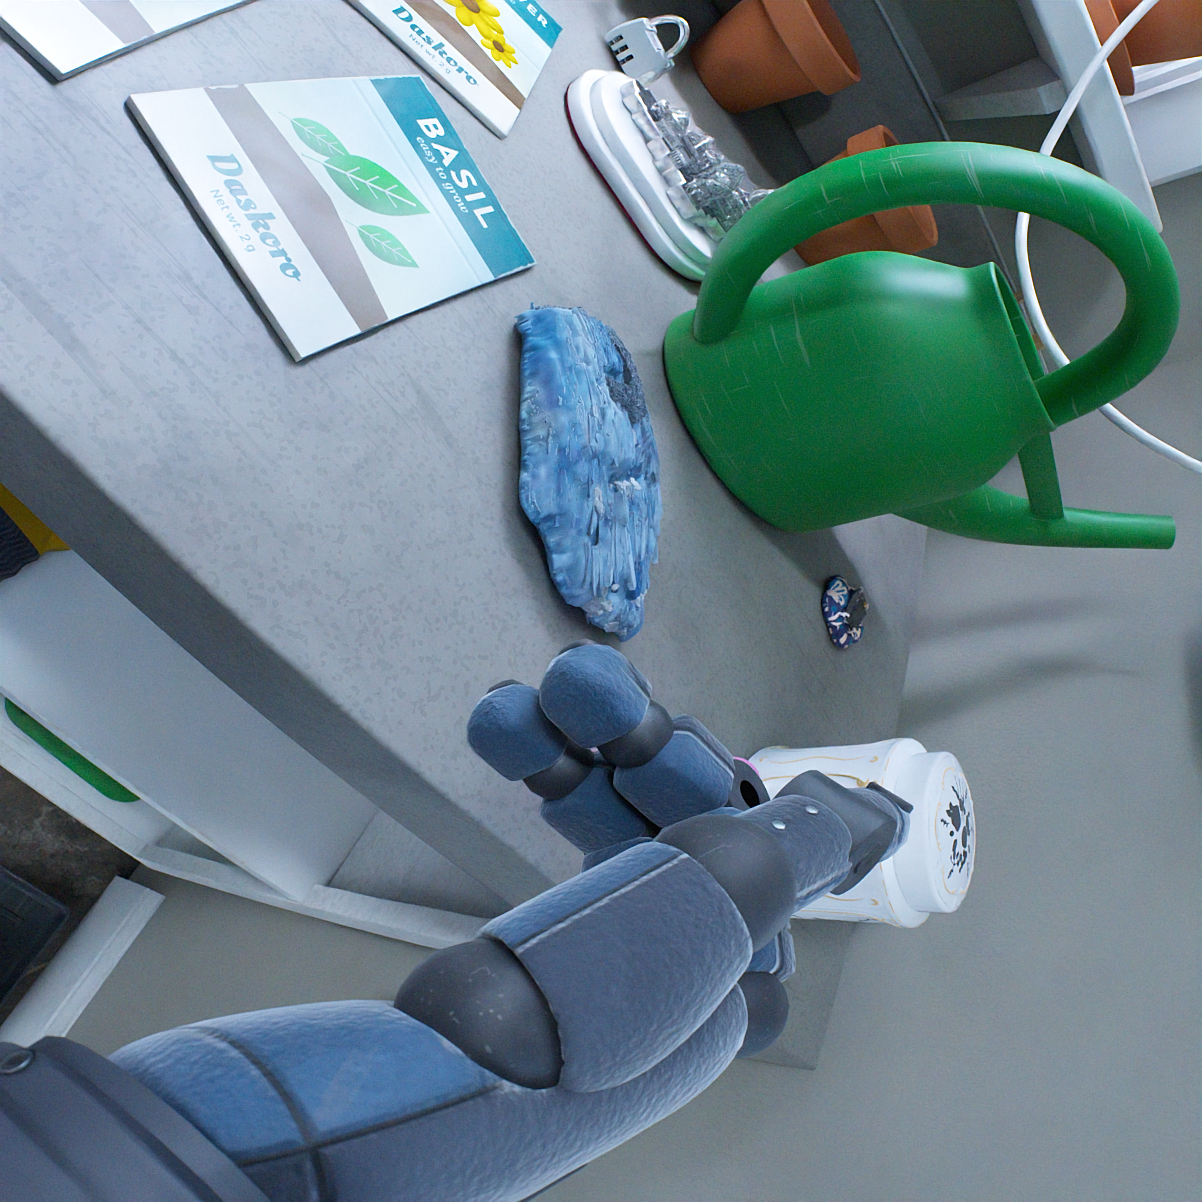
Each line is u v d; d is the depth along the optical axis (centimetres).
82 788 78.5
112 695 49.8
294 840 58.0
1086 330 59.3
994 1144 26.3
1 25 13.3
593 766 15.1
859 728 40.1
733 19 39.9
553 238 27.6
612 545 23.0
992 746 41.9
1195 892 29.4
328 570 18.2
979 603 51.0
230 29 18.0
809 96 52.3
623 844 14.9
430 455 21.3
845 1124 30.1
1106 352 27.4
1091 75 31.0
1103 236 21.5
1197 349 56.3
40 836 83.2
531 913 9.4
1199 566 42.2
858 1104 30.6
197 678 54.8
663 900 9.6
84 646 48.9
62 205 14.3
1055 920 32.3
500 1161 7.1
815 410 28.6
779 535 36.8
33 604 46.7
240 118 17.7
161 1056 7.2
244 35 18.4
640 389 24.8
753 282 26.7
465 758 20.3
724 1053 10.3
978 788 40.3
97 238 14.8
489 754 14.6
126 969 72.9
